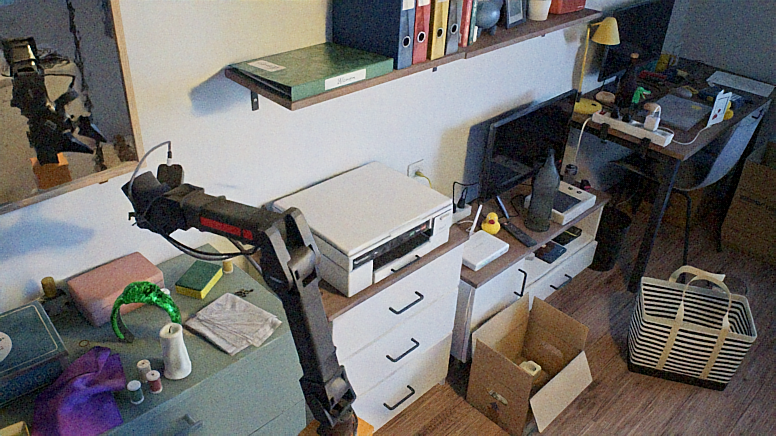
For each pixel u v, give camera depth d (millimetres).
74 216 1443
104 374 1318
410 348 1980
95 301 1409
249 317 1475
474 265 2182
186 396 1305
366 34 1654
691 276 3031
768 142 3230
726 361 2321
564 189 2622
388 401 2082
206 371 1343
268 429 1567
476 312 2234
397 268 1805
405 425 2216
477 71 2322
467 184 2602
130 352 1378
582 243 2765
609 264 3006
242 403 1453
